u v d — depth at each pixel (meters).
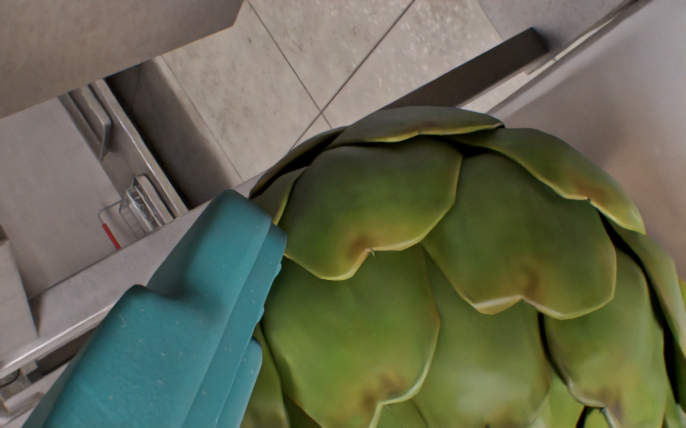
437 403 0.083
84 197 2.592
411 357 0.083
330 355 0.086
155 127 2.606
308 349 0.088
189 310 0.067
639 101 0.266
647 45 0.252
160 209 2.136
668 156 0.268
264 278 0.078
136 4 0.182
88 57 0.194
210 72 1.970
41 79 0.189
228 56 1.830
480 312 0.084
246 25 1.671
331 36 1.415
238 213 0.082
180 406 0.059
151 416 0.057
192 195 2.660
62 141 2.621
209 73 1.979
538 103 0.306
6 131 2.550
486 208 0.091
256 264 0.079
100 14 0.176
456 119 0.110
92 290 0.493
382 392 0.084
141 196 2.147
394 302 0.086
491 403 0.082
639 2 0.248
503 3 0.771
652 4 0.243
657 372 0.089
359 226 0.092
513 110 0.320
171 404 0.059
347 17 1.342
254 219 0.083
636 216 0.103
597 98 0.280
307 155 0.141
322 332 0.088
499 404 0.082
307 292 0.092
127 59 0.210
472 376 0.082
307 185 0.104
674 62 0.247
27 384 2.303
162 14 0.197
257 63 1.723
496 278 0.085
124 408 0.056
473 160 0.102
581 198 0.097
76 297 0.487
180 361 0.062
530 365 0.082
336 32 1.395
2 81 0.178
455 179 0.095
